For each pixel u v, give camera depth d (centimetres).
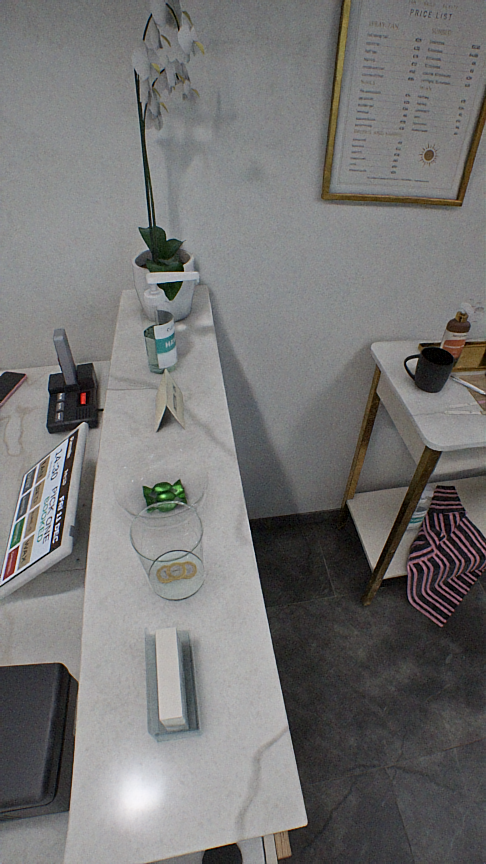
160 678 38.4
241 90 81.4
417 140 93.4
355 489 170.3
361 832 113.1
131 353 84.9
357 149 92.9
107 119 80.3
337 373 138.5
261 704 42.4
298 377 136.7
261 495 173.4
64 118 78.6
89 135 81.6
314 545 183.6
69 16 68.8
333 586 170.5
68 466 71.3
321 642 154.0
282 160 92.6
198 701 42.2
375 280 118.2
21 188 85.4
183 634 47.2
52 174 85.0
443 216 108.2
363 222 106.1
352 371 139.1
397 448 169.7
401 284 120.4
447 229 111.0
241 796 36.4
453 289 124.5
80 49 71.9
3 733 43.5
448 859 109.6
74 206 90.4
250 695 43.0
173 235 99.7
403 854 110.0
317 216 103.1
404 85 85.0
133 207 93.4
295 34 76.4
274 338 125.3
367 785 121.6
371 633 157.2
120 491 60.9
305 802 117.8
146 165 73.6
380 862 108.6
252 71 79.4
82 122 79.7
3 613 66.0
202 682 43.6
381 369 122.5
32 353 112.7
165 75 70.4
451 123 91.8
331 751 128.1
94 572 51.8
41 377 110.1
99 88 76.5
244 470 161.4
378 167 96.4
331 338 128.9
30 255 95.4
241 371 131.0
